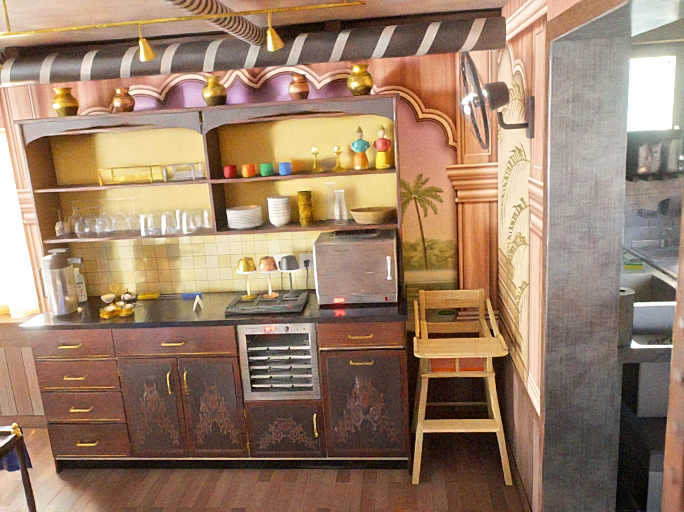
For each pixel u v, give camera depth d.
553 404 2.217
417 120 3.089
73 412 3.122
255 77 3.122
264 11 1.705
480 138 2.395
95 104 3.245
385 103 2.831
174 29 2.778
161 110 2.930
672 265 3.587
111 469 3.256
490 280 3.252
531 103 2.194
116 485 3.103
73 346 2.986
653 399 2.325
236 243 3.314
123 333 2.980
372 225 2.981
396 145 2.864
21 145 3.061
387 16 2.808
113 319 3.017
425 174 3.151
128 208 3.332
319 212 3.224
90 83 3.220
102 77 2.958
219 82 2.988
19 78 2.966
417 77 3.038
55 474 3.244
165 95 3.194
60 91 3.058
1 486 3.164
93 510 2.907
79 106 3.131
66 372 3.068
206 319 2.918
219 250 3.334
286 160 3.174
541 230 2.170
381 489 2.922
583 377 2.180
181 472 3.183
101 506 2.935
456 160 3.117
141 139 3.229
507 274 2.948
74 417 3.129
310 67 3.081
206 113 2.931
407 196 3.189
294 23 2.831
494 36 2.722
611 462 2.249
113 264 3.422
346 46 2.787
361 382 2.906
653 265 3.376
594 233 2.052
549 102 1.972
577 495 2.297
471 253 3.227
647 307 2.755
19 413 3.772
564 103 1.961
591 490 2.285
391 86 3.062
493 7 2.755
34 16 2.288
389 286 2.916
